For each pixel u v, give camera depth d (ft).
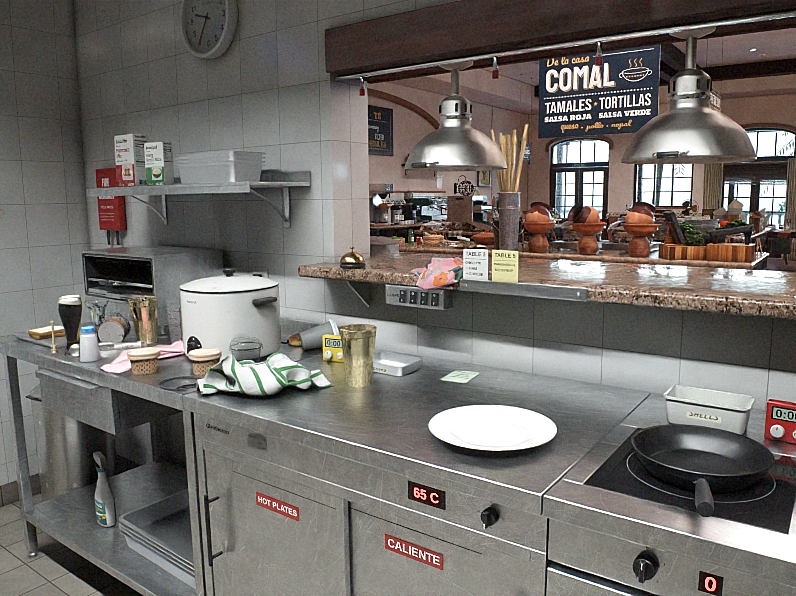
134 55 9.106
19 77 9.360
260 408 5.092
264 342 6.590
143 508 7.481
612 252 17.503
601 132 16.963
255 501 5.235
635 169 51.246
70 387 6.461
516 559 3.920
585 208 17.278
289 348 7.138
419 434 4.499
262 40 7.566
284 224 7.729
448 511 4.071
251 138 7.882
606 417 4.789
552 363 5.907
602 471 3.845
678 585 3.258
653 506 3.393
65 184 10.064
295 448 4.844
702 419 4.464
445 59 6.214
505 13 5.655
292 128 7.455
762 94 44.544
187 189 7.268
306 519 4.895
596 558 3.511
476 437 4.369
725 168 47.726
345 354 5.619
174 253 7.723
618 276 5.834
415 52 6.253
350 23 6.773
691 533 3.107
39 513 8.064
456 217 30.303
